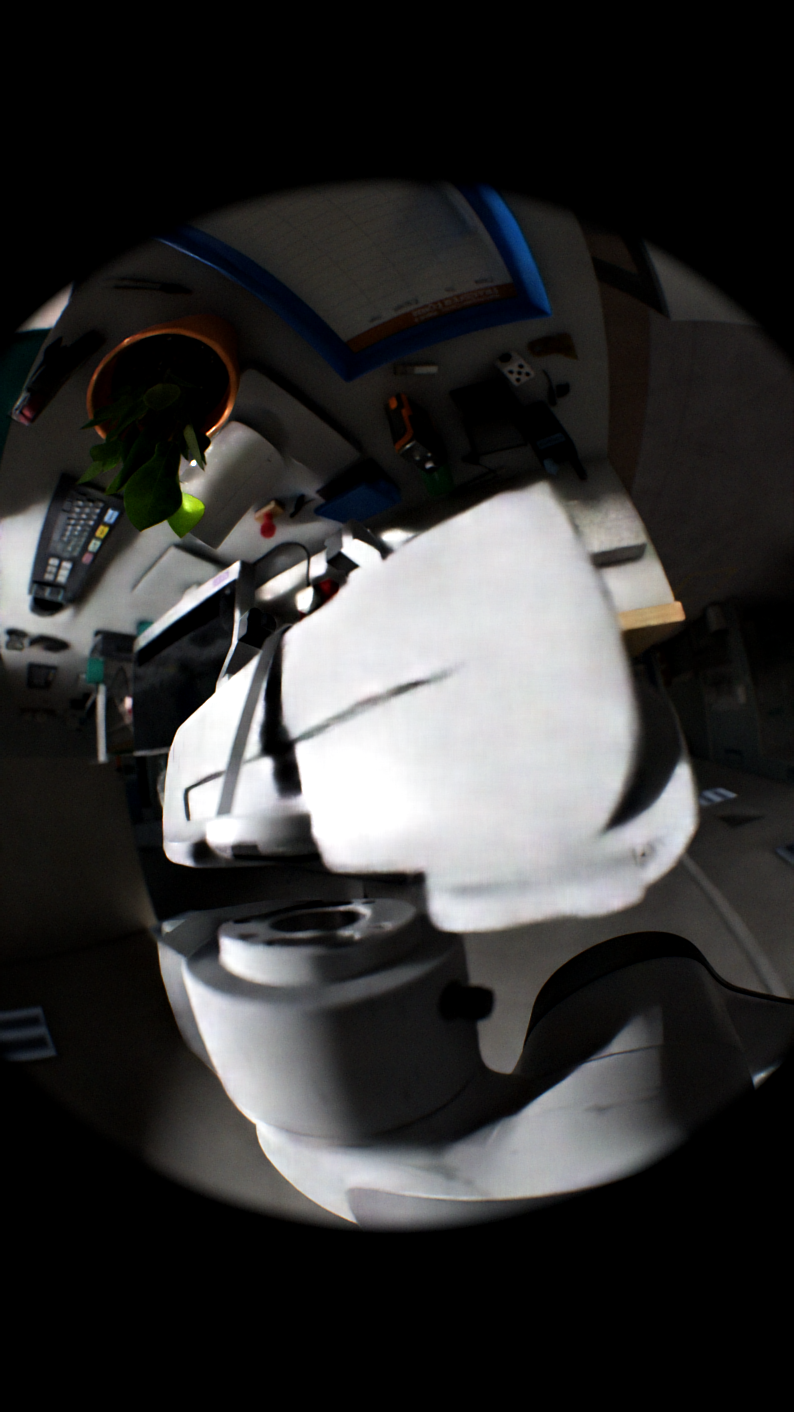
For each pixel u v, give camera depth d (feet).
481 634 0.180
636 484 3.837
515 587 0.173
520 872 0.173
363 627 0.242
